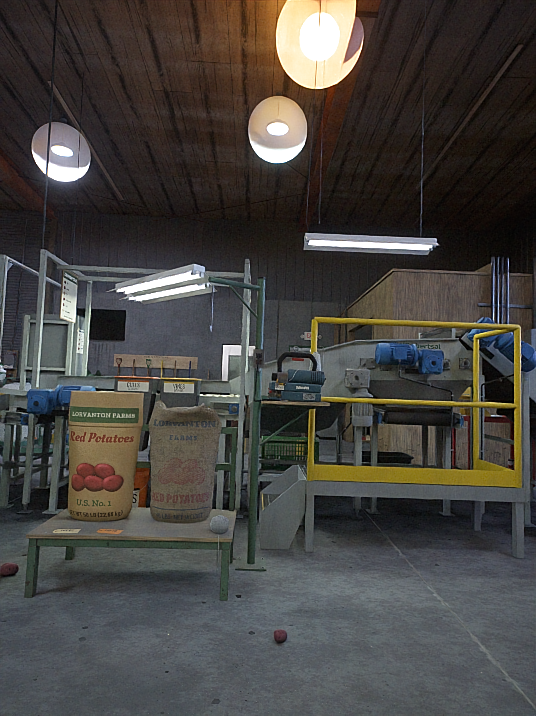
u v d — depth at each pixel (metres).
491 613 2.238
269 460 4.617
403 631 2.034
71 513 2.484
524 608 2.307
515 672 1.777
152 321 11.115
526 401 3.843
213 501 4.148
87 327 4.735
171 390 3.603
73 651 1.802
